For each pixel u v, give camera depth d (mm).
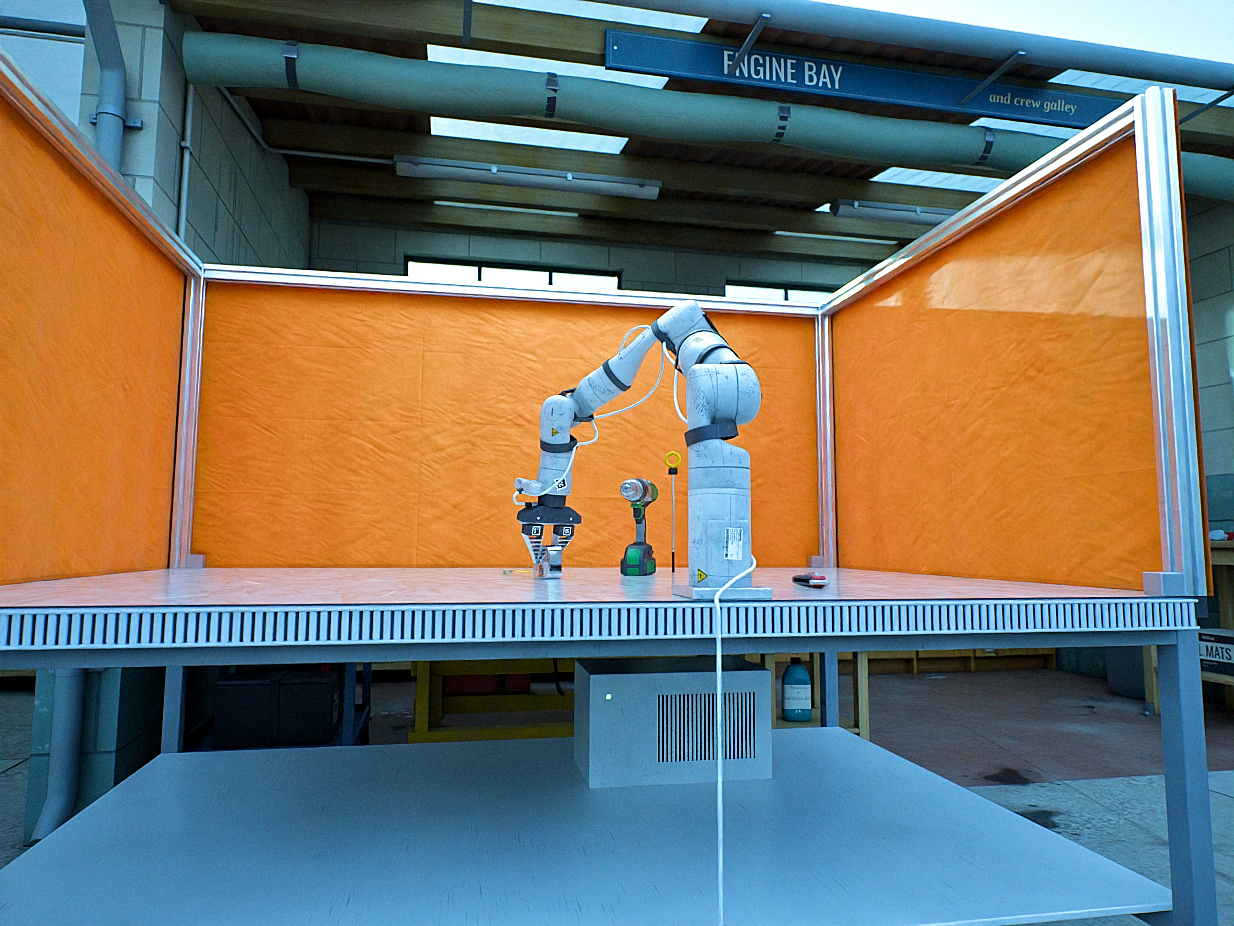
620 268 5309
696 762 1863
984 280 1831
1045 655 5066
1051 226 1624
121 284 1810
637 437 2464
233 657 1003
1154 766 2870
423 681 2535
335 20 2451
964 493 1879
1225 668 3529
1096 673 4736
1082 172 1552
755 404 1180
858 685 2938
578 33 2604
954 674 4835
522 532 1698
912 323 2118
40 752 2095
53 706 2111
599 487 2424
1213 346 4069
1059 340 1594
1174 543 1287
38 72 3775
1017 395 1717
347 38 2854
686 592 1154
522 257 5163
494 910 1215
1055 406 1602
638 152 3949
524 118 3198
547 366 2434
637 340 1610
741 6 2383
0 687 4248
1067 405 1568
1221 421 4017
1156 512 1365
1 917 1184
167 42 2374
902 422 2156
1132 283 1426
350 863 1388
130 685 2222
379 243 4986
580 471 2421
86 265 1651
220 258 2988
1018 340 1718
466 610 1023
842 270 5623
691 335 1424
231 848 1451
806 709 3040
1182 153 3043
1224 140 3150
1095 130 1459
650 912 1211
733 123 2681
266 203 3714
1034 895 1277
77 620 939
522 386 2412
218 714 2502
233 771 1930
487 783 1846
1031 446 1672
